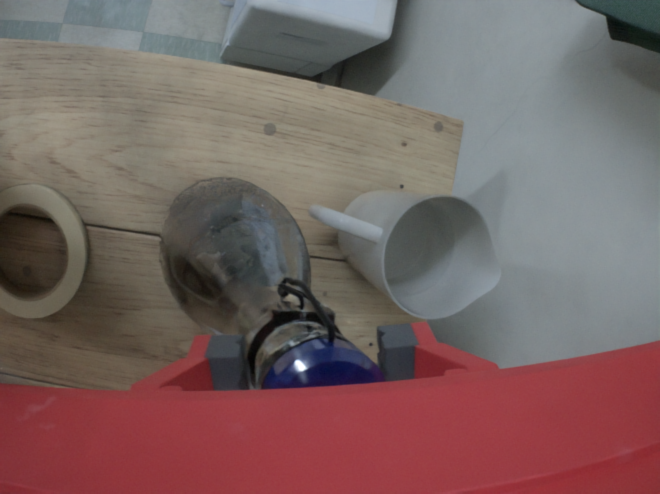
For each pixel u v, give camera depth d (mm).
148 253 433
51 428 88
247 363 158
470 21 709
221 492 76
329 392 105
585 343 444
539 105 551
